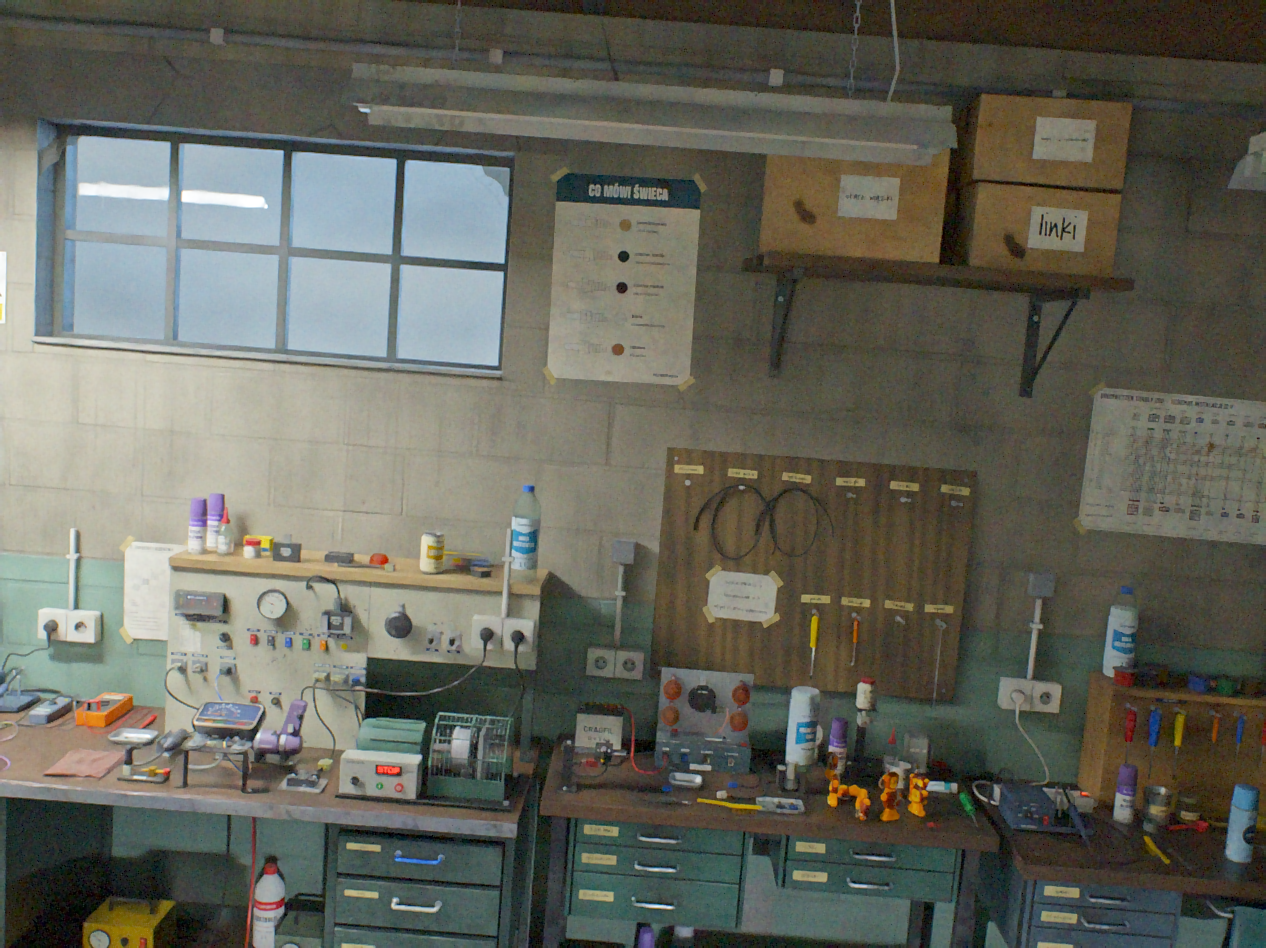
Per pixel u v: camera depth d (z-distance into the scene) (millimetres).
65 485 3509
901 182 2972
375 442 3475
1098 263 3025
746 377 3432
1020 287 3154
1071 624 3493
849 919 3610
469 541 3505
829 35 3320
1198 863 3021
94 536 3524
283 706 3317
